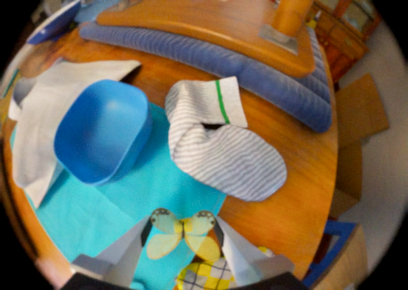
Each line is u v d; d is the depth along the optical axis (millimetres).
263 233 118
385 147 457
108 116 144
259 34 154
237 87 169
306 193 136
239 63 158
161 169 134
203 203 126
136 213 115
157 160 137
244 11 197
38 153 91
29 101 111
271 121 169
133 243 61
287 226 121
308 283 151
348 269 129
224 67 163
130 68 171
